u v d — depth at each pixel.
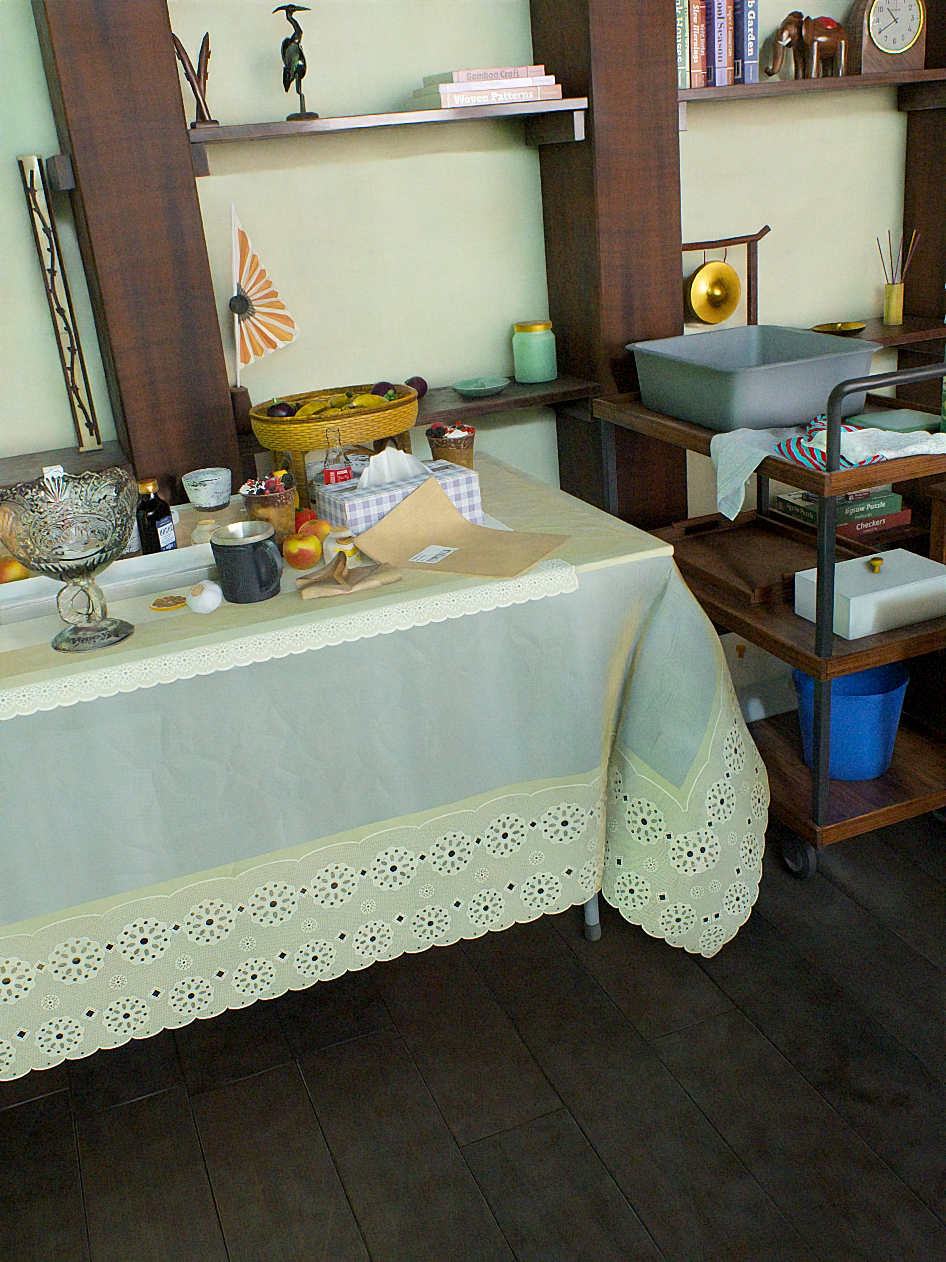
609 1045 1.900
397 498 1.960
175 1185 1.711
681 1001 1.980
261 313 2.473
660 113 2.521
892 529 3.159
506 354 2.862
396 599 1.734
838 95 2.969
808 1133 1.699
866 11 2.756
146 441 2.344
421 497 1.975
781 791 2.274
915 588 2.119
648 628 1.895
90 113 2.127
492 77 2.429
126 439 2.363
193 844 1.715
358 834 1.814
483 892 1.926
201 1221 1.648
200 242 2.264
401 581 1.807
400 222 2.669
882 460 1.913
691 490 3.178
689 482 3.167
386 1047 1.940
